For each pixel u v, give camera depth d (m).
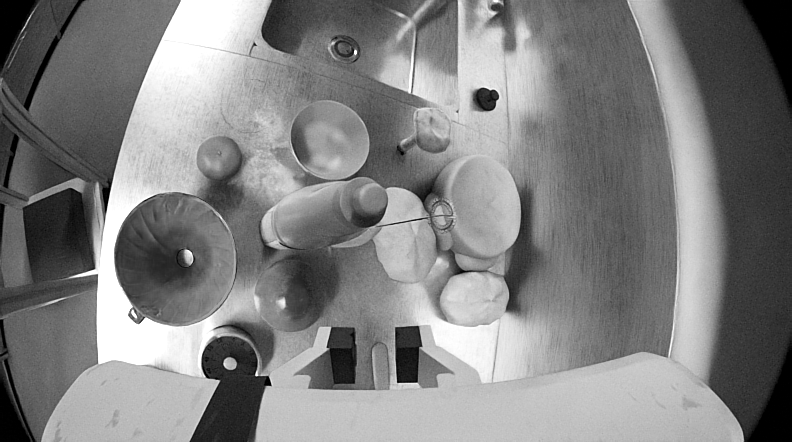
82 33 0.817
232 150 0.326
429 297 0.470
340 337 0.120
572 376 0.079
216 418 0.062
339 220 0.197
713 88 0.244
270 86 0.385
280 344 0.366
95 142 0.898
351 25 0.638
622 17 0.358
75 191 0.713
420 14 0.686
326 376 0.112
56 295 0.408
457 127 0.524
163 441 0.054
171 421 0.061
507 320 0.518
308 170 0.352
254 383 0.079
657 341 0.288
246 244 0.359
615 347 0.339
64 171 0.823
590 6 0.413
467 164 0.466
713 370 0.213
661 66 0.318
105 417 0.054
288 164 0.390
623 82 0.369
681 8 0.263
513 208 0.508
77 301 0.823
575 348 0.393
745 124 0.204
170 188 0.321
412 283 0.458
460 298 0.452
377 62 0.660
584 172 0.428
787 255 0.138
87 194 0.777
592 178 0.414
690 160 0.287
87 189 0.777
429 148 0.392
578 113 0.444
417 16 0.696
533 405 0.070
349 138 0.408
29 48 0.485
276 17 0.559
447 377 0.095
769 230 0.173
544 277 0.468
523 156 0.543
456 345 0.487
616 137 0.381
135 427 0.055
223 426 0.059
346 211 0.186
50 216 0.631
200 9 0.339
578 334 0.395
